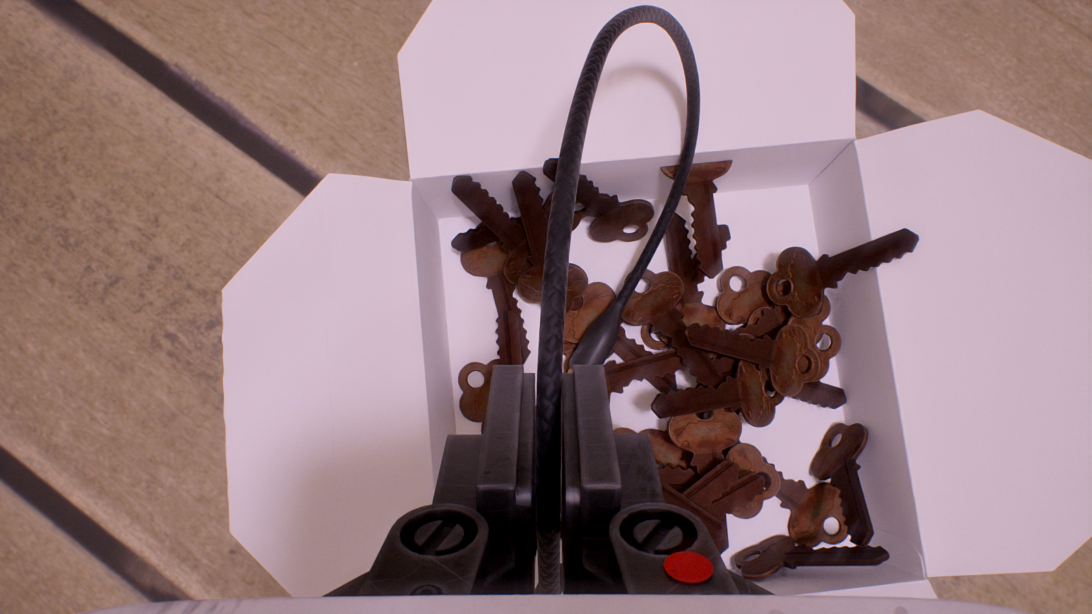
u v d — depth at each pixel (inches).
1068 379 9.56
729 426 11.07
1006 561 9.70
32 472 11.90
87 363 12.12
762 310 11.70
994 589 11.43
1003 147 10.00
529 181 10.79
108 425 11.98
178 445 11.92
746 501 10.68
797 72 10.62
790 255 11.39
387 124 12.60
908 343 10.42
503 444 4.51
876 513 11.14
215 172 12.53
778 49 10.53
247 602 2.65
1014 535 9.69
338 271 9.99
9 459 11.93
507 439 4.56
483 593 3.93
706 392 10.79
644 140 10.75
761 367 11.07
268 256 9.49
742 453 11.12
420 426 10.20
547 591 6.28
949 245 10.28
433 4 10.12
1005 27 12.66
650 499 4.57
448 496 4.60
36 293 12.30
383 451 9.91
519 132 10.63
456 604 2.63
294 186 12.47
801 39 10.51
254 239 12.36
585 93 6.41
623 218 11.66
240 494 9.02
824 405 11.61
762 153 11.07
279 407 9.38
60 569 11.69
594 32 10.33
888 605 2.64
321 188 9.97
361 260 10.16
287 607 2.62
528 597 2.66
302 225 9.77
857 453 10.93
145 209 12.46
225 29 12.88
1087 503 9.38
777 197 12.29
